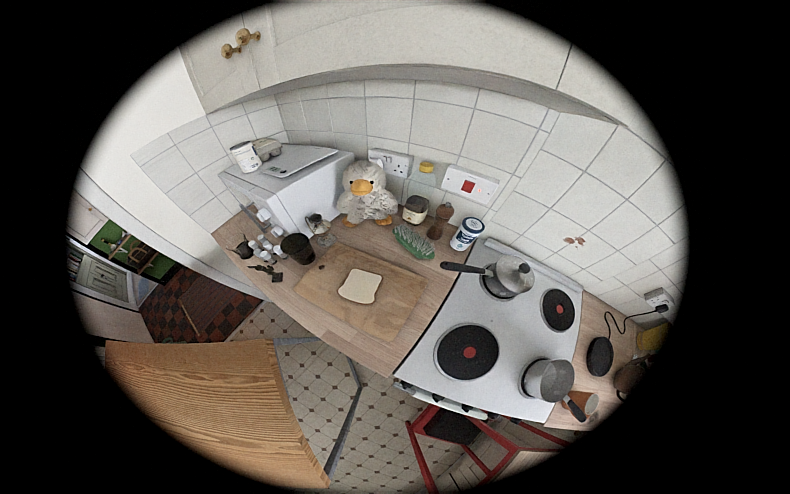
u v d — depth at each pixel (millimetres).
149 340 788
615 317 325
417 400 822
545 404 210
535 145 261
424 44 69
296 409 745
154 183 315
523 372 294
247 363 278
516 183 367
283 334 1127
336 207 573
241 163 419
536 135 242
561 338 337
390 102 356
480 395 277
